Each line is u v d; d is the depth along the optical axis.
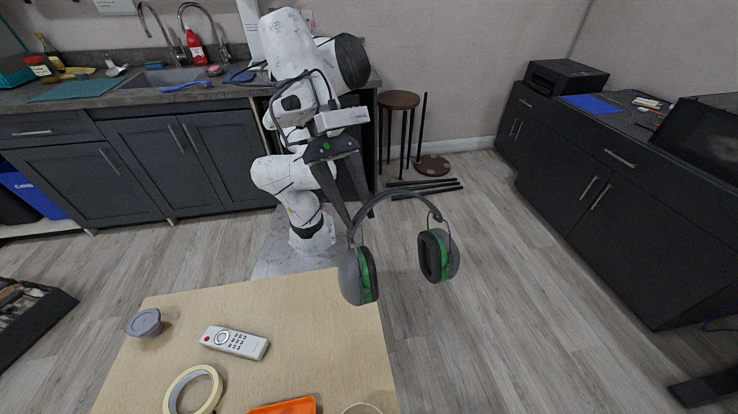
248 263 1.678
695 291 1.111
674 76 1.573
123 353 0.599
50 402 1.148
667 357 1.262
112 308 1.463
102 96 1.320
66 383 1.200
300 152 0.795
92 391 1.177
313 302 0.686
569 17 2.025
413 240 1.809
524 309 1.442
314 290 0.712
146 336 0.614
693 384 1.149
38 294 1.377
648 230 1.252
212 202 1.827
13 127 1.326
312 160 0.430
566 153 1.632
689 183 1.085
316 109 0.423
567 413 1.107
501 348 1.296
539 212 1.997
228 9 1.626
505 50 2.099
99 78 1.535
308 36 0.430
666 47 1.592
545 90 1.945
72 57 1.627
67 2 1.480
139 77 1.579
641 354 1.272
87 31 1.574
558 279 1.578
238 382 0.555
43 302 1.339
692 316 1.247
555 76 1.865
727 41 1.353
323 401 0.530
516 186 2.122
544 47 2.140
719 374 1.169
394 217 1.975
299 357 0.590
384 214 1.999
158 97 1.333
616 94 1.703
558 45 2.151
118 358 0.591
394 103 1.881
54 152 1.430
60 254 1.741
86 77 1.486
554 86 1.946
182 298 0.697
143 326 0.599
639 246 1.299
